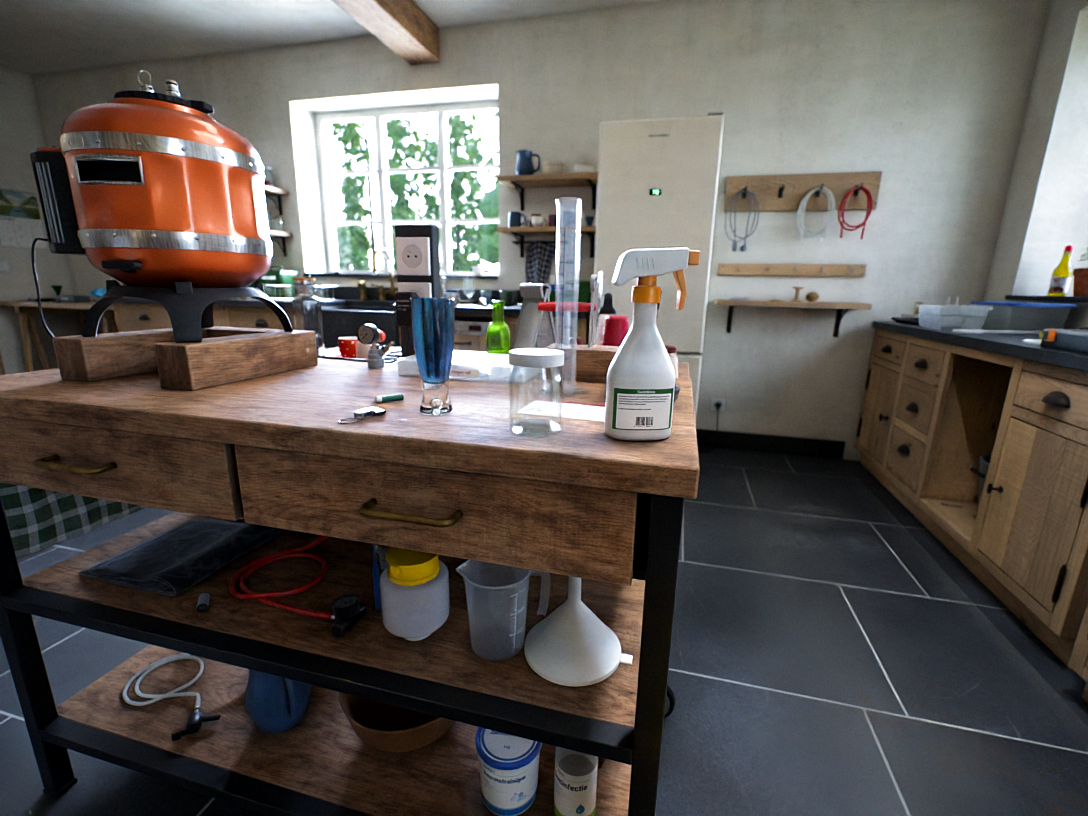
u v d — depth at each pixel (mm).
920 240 2812
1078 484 1387
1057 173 2404
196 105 864
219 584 955
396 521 641
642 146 2487
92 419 722
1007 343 1705
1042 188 2431
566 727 660
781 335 3108
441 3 2932
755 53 2809
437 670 753
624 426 591
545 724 664
